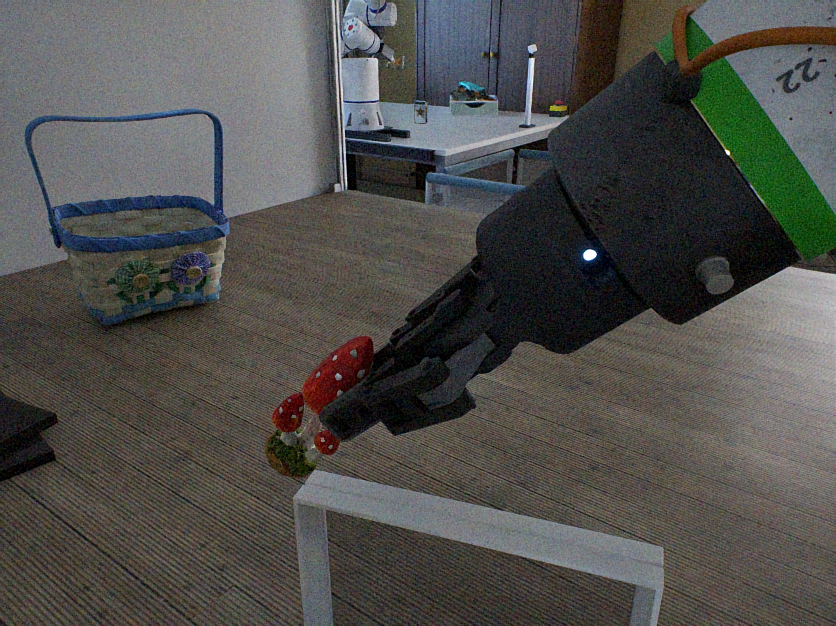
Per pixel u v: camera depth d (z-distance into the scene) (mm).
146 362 695
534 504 486
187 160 1126
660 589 266
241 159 1215
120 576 425
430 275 937
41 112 927
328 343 735
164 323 786
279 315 807
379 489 320
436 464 531
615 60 4045
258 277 931
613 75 4076
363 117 2847
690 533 459
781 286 892
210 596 410
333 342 737
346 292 877
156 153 1078
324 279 923
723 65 218
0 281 917
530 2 3673
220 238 785
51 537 458
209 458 539
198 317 802
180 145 1109
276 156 1280
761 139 213
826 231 228
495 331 282
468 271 326
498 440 561
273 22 1202
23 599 410
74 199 991
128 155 1041
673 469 525
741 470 524
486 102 3583
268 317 802
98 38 965
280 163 1292
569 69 3656
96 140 996
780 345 728
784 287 889
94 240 699
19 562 438
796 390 639
